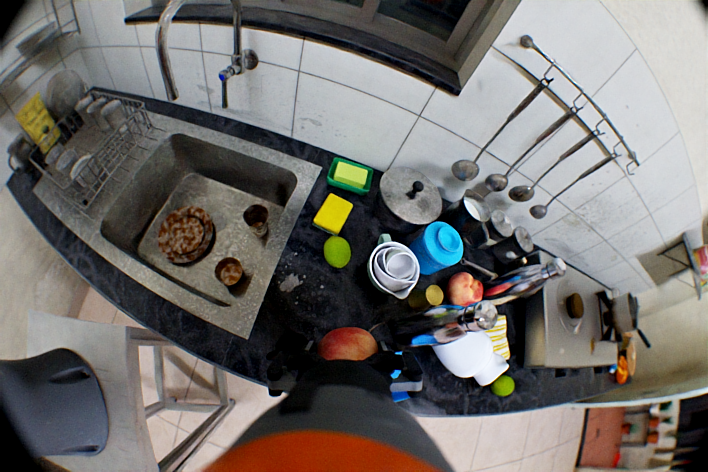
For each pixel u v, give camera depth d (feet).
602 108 0.975
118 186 1.314
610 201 1.543
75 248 0.966
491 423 3.663
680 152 0.738
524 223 2.248
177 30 1.155
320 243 1.693
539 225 2.195
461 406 1.372
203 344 1.129
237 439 0.185
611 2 0.425
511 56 1.020
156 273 1.195
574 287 1.912
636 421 3.588
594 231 1.948
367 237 1.832
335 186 1.950
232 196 2.246
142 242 1.699
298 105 1.757
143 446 0.608
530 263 2.042
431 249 1.577
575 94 1.013
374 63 1.337
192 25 1.135
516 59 1.022
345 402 0.255
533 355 1.545
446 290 1.699
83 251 0.996
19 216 0.894
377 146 1.962
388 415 0.239
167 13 0.536
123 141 1.412
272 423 0.203
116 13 0.834
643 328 3.608
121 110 1.304
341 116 1.776
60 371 0.420
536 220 2.148
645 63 0.540
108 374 0.708
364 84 1.491
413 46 1.437
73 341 0.659
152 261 1.670
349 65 1.384
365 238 1.823
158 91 1.742
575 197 1.704
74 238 0.986
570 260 2.547
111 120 1.244
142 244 1.692
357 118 1.761
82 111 1.103
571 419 4.008
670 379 1.841
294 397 0.254
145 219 1.702
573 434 3.733
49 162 0.922
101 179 1.264
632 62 0.603
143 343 1.053
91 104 1.134
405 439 0.188
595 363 1.539
